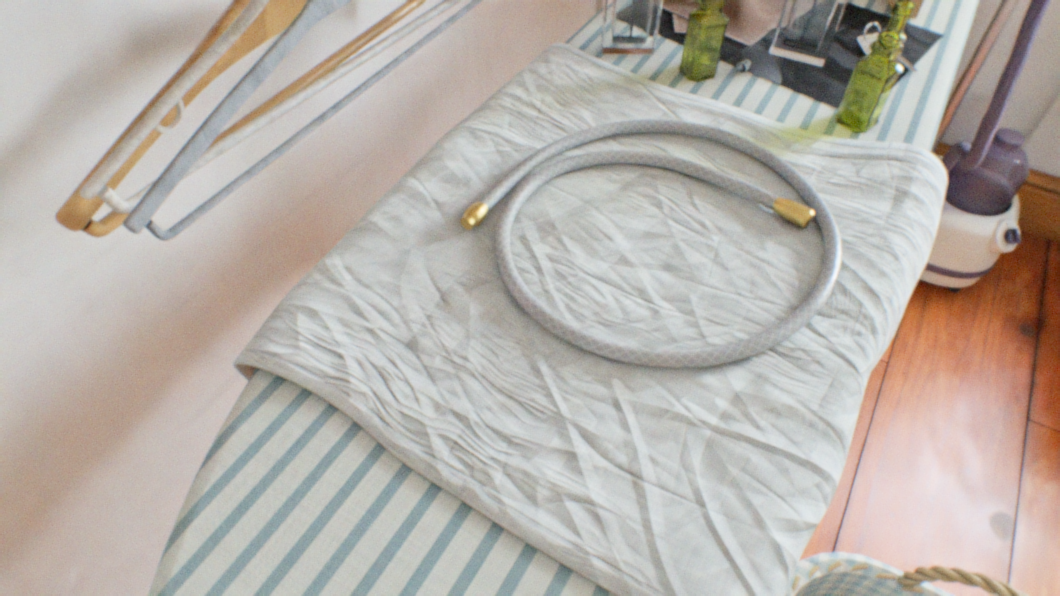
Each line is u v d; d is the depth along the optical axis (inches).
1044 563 47.89
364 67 29.10
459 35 34.41
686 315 18.77
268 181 26.78
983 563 47.87
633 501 15.17
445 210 21.46
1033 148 65.06
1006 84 45.76
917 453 53.42
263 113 20.27
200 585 14.10
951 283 62.57
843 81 26.59
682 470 15.70
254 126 19.95
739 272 19.84
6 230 18.82
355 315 18.49
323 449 16.14
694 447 16.10
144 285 23.56
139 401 25.39
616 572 14.12
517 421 16.54
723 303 19.06
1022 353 59.82
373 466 15.86
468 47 35.56
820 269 19.89
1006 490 51.45
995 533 49.28
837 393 16.95
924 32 29.12
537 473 15.61
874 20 29.78
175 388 26.74
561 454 15.96
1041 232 69.12
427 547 14.64
